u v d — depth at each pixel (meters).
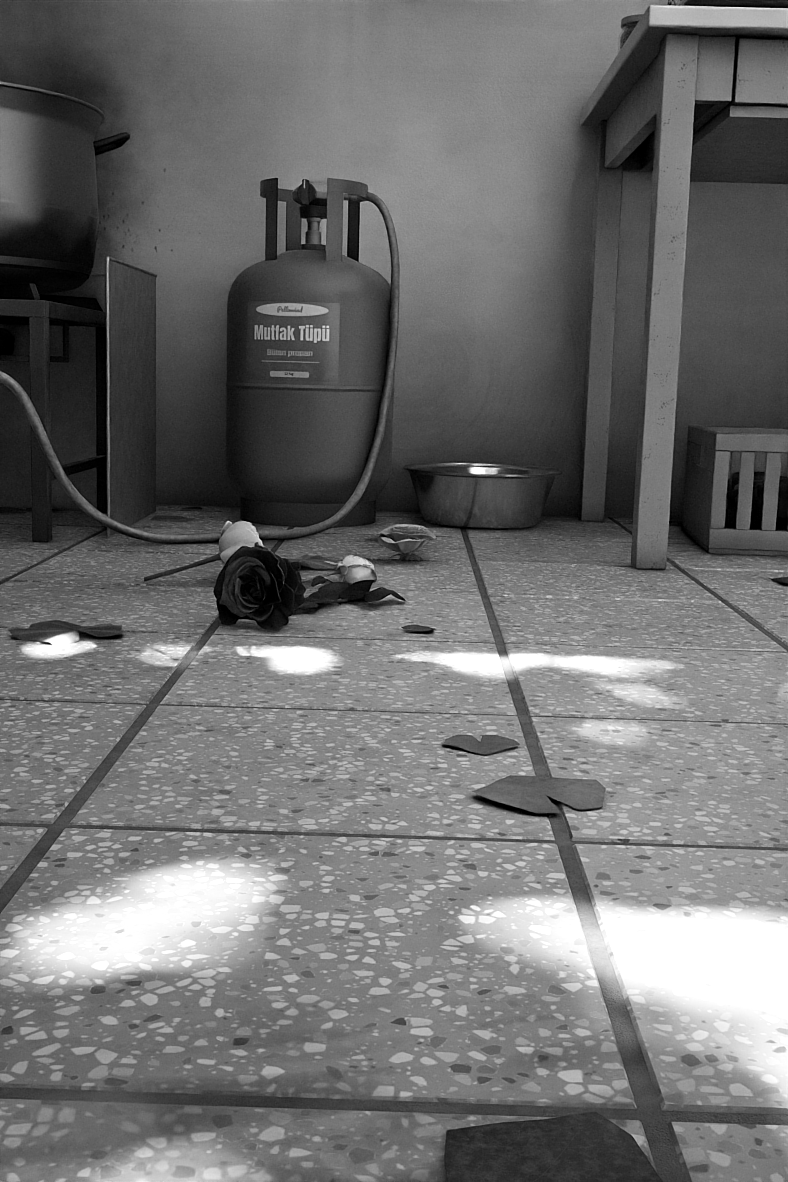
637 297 2.607
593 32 2.532
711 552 2.160
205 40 2.544
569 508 2.675
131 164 2.582
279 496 2.355
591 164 2.569
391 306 2.360
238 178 2.583
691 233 2.587
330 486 2.341
